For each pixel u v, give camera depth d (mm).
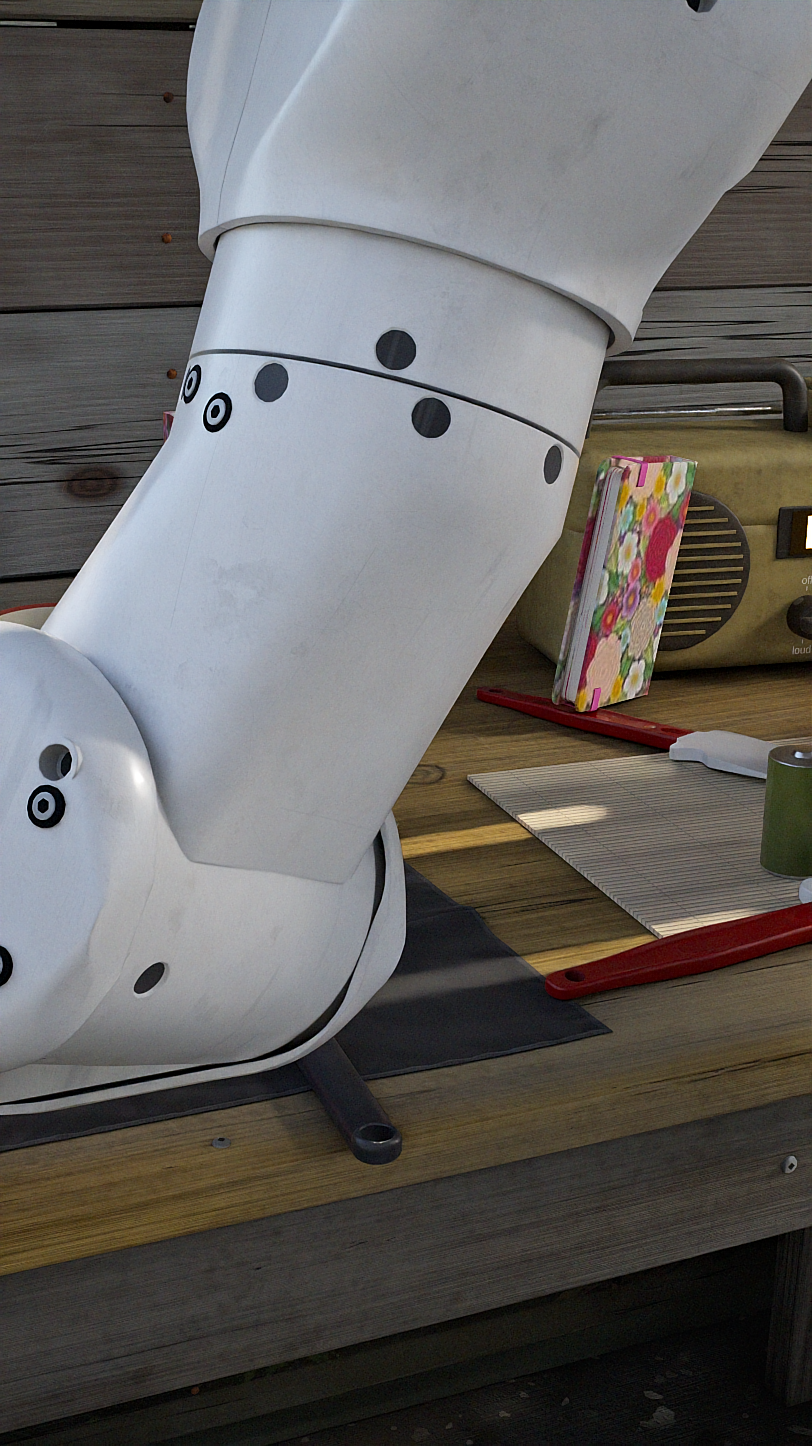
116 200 1384
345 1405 1797
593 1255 846
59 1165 748
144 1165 749
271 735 413
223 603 409
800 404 1349
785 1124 870
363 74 388
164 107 1380
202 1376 780
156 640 414
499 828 1078
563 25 385
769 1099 846
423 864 1029
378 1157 746
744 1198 873
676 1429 1810
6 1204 722
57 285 1384
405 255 404
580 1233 839
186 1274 764
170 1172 745
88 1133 769
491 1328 1809
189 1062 474
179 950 420
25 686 403
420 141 394
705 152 405
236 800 416
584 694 1222
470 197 400
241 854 428
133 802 398
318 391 405
